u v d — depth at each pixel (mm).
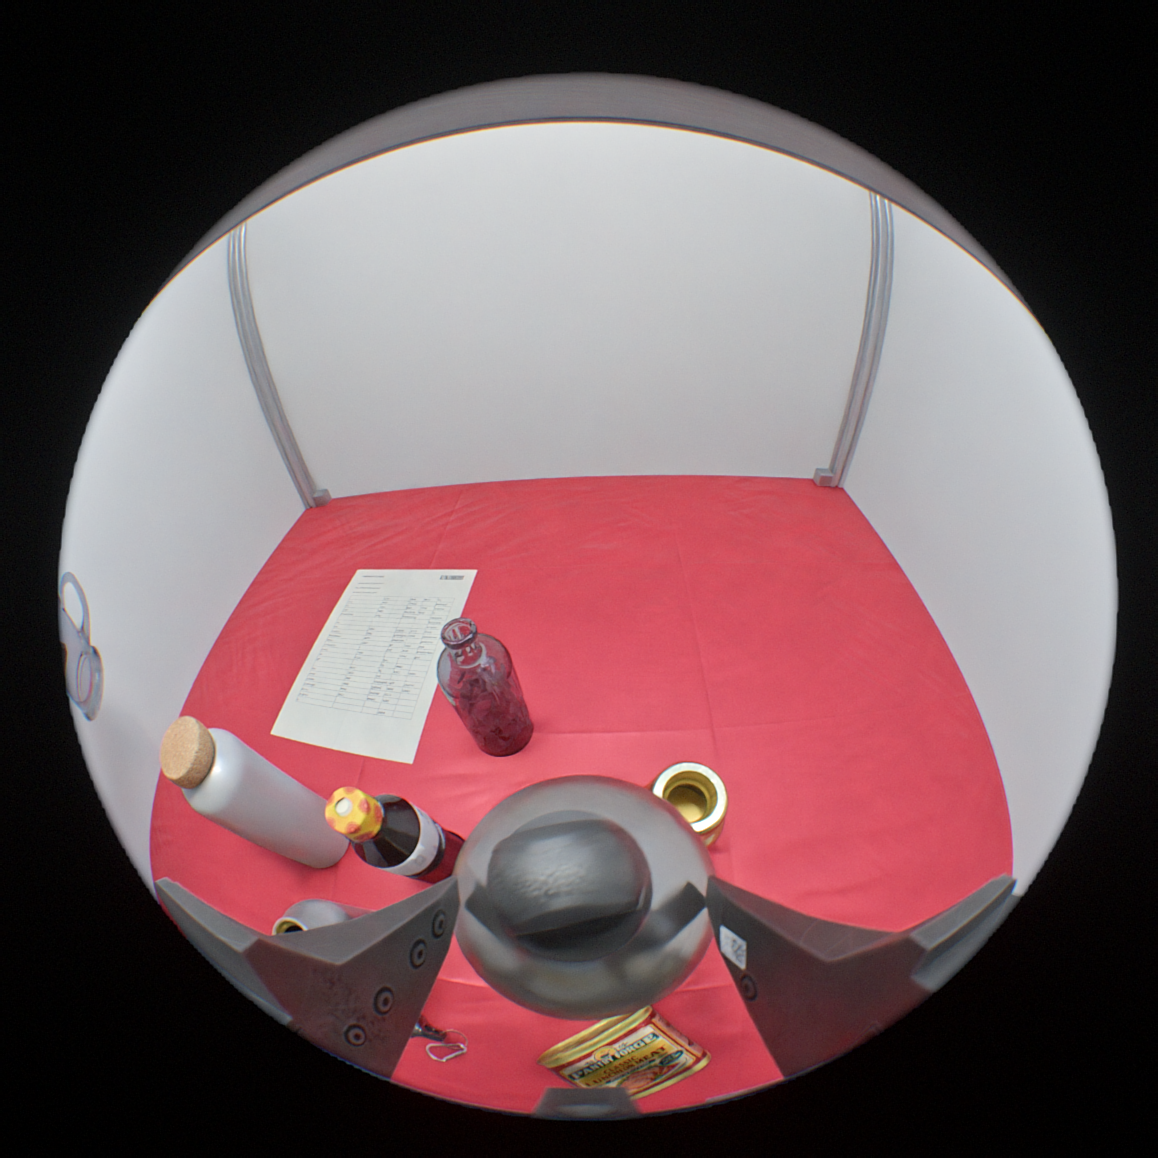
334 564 630
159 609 397
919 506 504
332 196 349
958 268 252
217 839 303
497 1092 145
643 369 616
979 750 339
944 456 430
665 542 621
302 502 760
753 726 407
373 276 481
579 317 556
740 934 73
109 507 275
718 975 241
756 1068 151
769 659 464
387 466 743
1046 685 254
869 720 395
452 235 449
